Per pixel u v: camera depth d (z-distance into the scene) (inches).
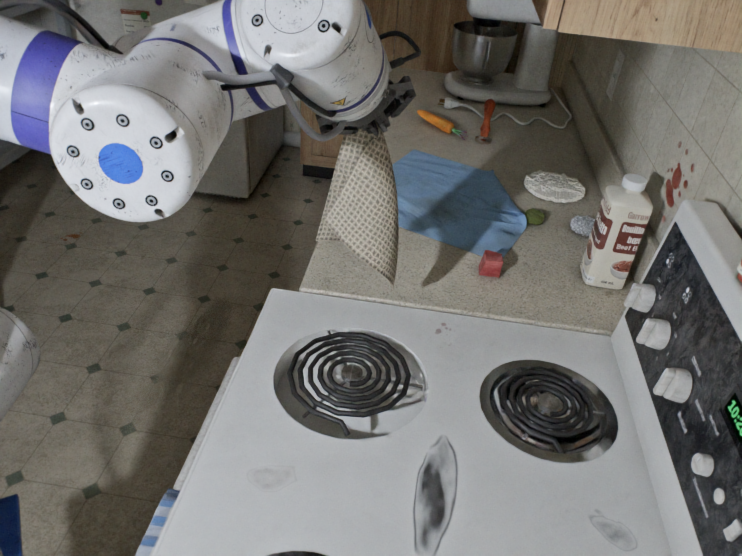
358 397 34.26
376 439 32.61
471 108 73.36
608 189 43.12
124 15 104.99
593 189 58.81
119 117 15.75
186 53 18.84
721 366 27.75
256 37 19.90
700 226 32.61
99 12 105.27
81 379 82.40
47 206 117.13
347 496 29.67
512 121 71.79
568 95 78.42
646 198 41.94
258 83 19.88
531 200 55.93
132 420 77.53
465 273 45.56
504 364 38.06
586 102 68.67
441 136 66.43
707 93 39.77
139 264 104.43
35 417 76.70
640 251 45.97
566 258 48.37
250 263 107.25
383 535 28.17
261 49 19.92
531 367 38.19
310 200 127.18
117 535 65.07
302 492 29.65
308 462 31.09
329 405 36.67
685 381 29.80
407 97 29.07
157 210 17.57
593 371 38.28
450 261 46.71
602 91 64.99
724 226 32.65
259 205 123.84
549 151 65.45
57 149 16.36
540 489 30.88
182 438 75.89
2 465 70.80
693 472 28.15
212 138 18.20
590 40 73.42
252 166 122.54
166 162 16.46
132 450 73.88
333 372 38.93
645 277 37.60
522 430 36.01
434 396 35.48
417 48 25.95
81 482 69.83
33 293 96.04
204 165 17.69
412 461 31.65
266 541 27.48
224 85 19.51
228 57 20.53
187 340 90.19
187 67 18.22
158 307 95.71
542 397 35.40
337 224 35.26
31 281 98.41
